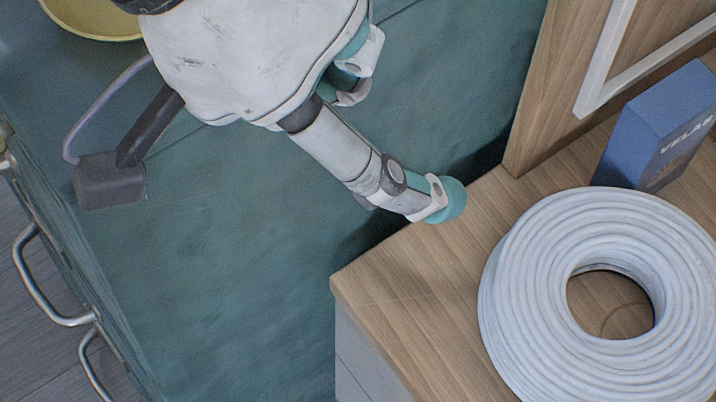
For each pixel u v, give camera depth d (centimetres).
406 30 60.4
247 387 92.8
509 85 76.5
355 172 41.7
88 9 55.3
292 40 37.8
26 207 119.5
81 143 52.2
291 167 64.7
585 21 64.3
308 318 88.7
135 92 53.6
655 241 72.1
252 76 38.3
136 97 53.4
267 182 64.3
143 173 41.7
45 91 53.5
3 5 55.8
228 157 58.9
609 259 73.9
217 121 41.5
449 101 72.0
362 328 76.3
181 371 79.8
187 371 80.6
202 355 80.0
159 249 62.2
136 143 41.3
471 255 77.4
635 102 70.0
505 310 69.9
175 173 56.6
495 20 66.7
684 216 73.4
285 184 66.0
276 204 67.5
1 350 154.6
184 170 56.9
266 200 66.1
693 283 70.7
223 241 66.8
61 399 151.5
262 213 67.2
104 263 59.4
